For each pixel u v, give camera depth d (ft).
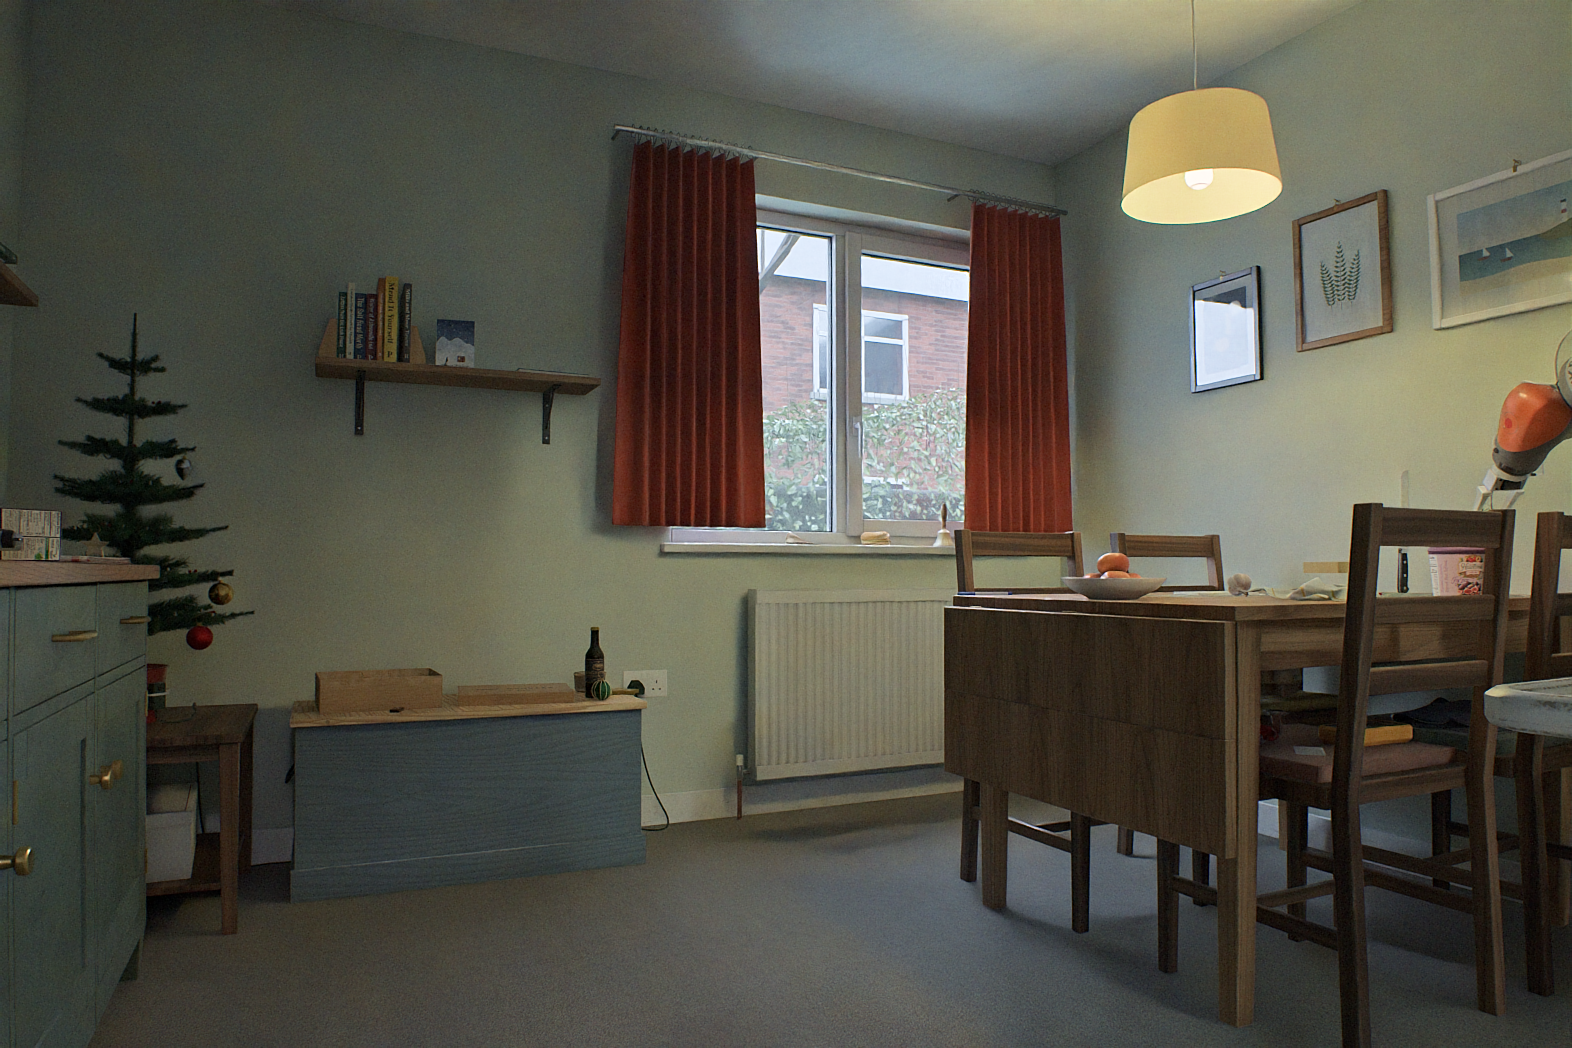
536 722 8.758
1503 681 7.922
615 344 10.524
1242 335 10.319
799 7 9.376
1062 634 6.751
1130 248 11.836
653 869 8.911
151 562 7.427
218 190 8.977
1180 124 7.069
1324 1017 5.801
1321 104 9.496
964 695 7.767
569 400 10.299
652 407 10.425
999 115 11.642
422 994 6.191
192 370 8.849
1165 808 5.887
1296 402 9.754
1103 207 12.258
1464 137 8.237
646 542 10.595
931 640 11.685
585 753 8.930
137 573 5.780
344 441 9.376
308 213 9.298
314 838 7.971
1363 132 9.094
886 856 9.326
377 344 8.976
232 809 7.165
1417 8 8.596
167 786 8.064
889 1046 5.543
